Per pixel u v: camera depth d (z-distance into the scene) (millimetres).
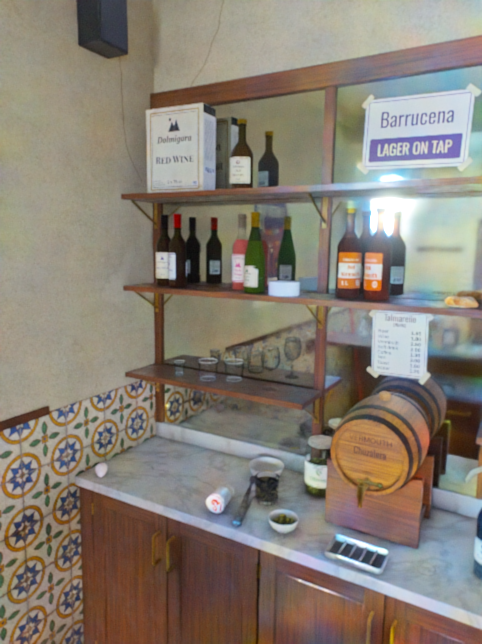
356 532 1632
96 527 1990
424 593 1356
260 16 1913
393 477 1512
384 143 1735
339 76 1764
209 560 1724
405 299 1734
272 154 1947
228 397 2194
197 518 1704
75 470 1994
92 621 2075
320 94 1825
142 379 2144
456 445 1744
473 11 1568
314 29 1817
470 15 1574
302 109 1866
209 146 1956
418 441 1531
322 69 1791
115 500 1918
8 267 1659
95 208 1963
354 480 1576
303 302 1728
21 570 1816
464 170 1624
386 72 1686
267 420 2110
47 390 1840
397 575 1426
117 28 1837
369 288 1673
